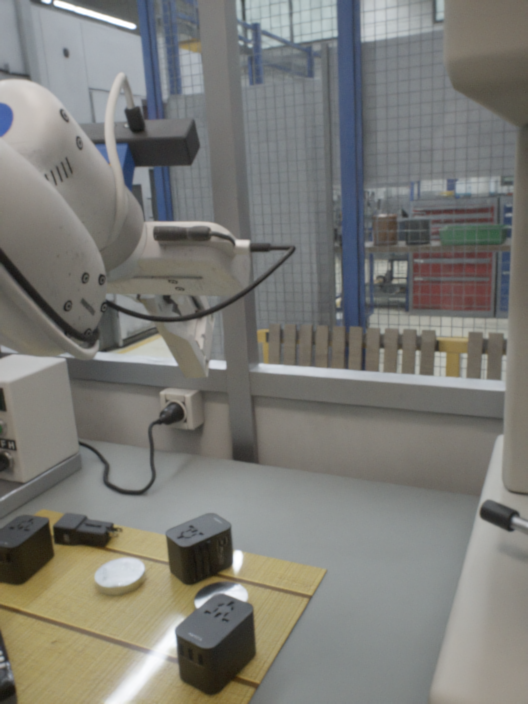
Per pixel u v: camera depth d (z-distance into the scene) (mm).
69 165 378
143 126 502
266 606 716
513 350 630
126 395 1246
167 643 668
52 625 707
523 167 583
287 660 637
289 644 659
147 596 747
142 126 501
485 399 937
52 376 1032
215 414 1167
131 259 504
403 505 919
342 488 980
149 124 509
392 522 876
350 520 888
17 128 359
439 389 963
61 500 999
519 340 623
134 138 497
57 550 855
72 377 1278
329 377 1036
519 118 532
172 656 649
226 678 604
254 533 871
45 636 690
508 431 653
